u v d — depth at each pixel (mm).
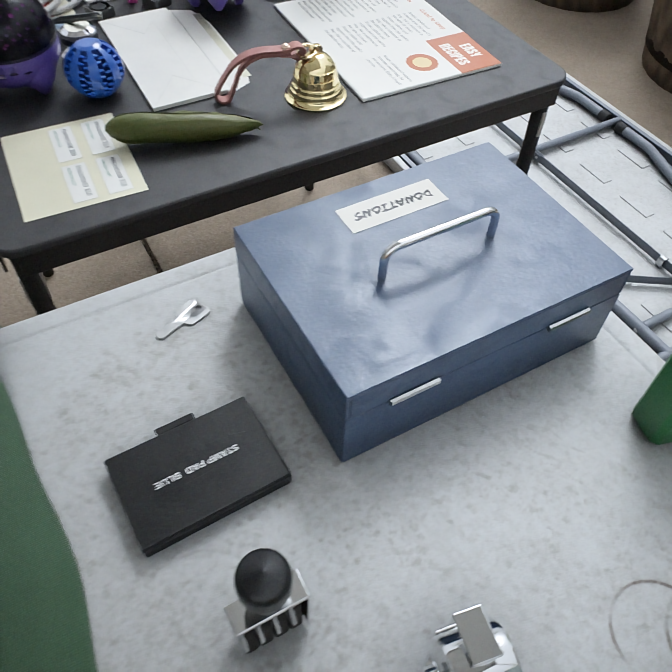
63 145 765
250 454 472
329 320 459
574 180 1858
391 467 487
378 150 814
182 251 1666
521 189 555
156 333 556
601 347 564
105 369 534
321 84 809
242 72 799
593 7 2530
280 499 469
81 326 561
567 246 513
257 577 327
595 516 468
